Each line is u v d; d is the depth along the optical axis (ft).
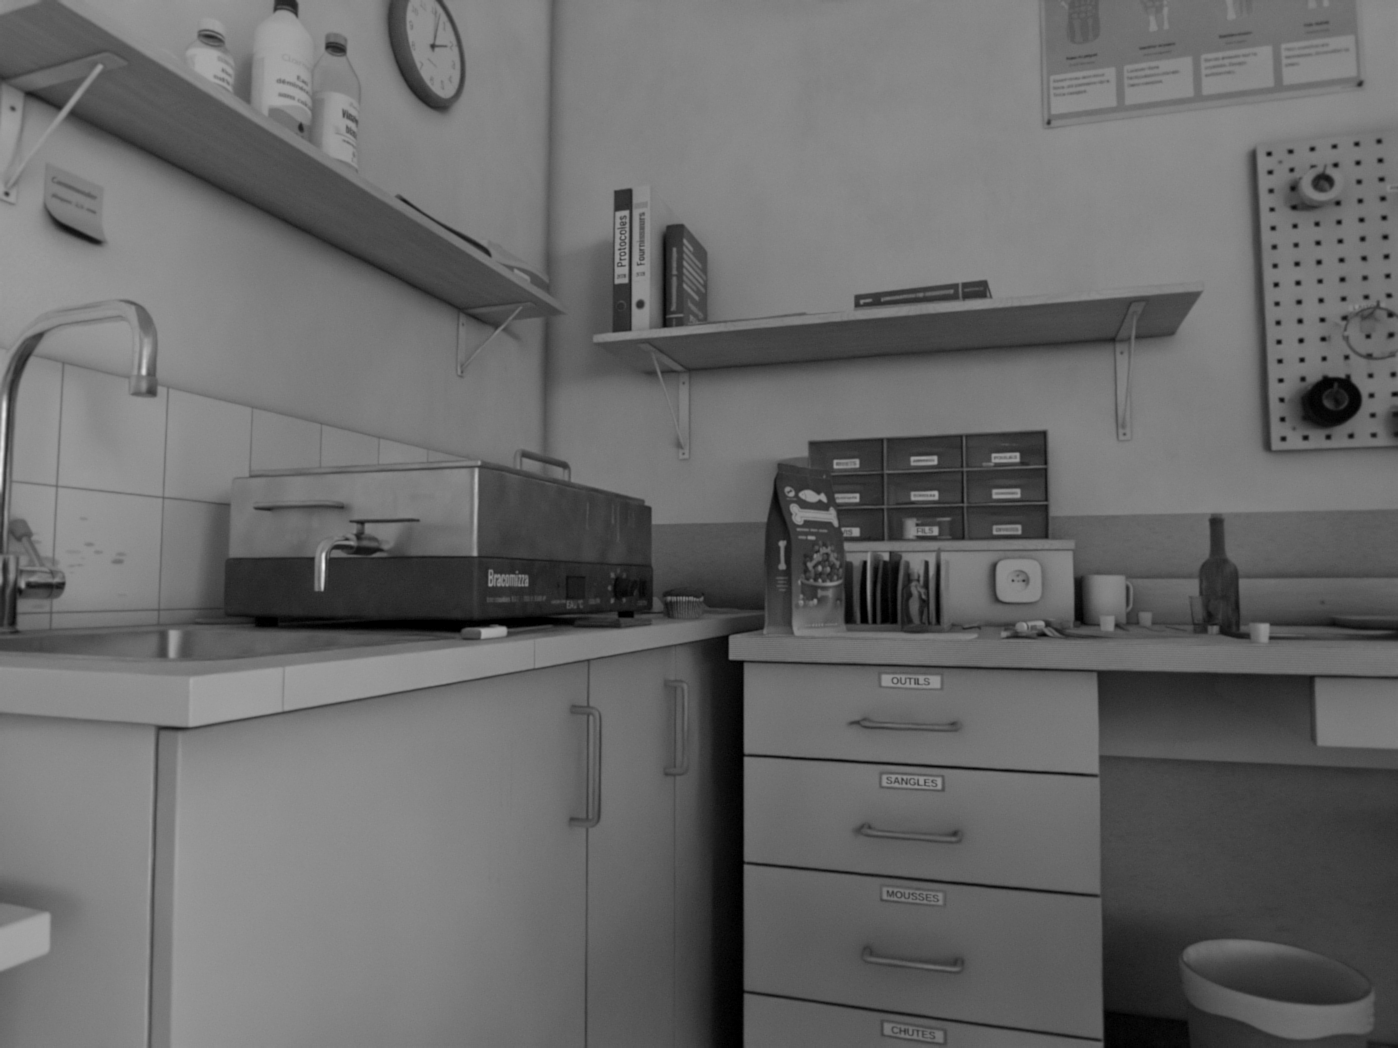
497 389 6.836
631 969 3.994
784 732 4.514
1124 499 6.132
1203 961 5.148
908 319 5.778
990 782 4.197
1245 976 5.164
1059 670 4.139
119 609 3.814
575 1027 3.468
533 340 7.378
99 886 1.863
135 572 3.890
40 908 1.912
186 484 4.148
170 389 4.074
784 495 4.612
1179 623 5.917
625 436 7.316
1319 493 5.769
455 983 2.723
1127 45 6.299
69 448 3.616
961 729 4.253
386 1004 2.418
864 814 4.367
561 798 3.402
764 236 7.054
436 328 6.105
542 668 3.286
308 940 2.153
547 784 3.301
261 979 2.012
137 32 3.969
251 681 1.921
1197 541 5.975
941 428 6.543
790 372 6.921
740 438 7.012
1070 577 5.540
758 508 6.932
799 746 4.486
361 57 5.409
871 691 4.394
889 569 4.927
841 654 4.382
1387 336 5.640
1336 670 3.733
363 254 5.293
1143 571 6.067
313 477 3.698
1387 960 5.487
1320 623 5.663
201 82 3.498
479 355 6.606
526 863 3.144
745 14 7.222
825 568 4.658
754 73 7.166
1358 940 5.543
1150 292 5.256
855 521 6.585
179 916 1.815
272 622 3.861
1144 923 5.927
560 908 3.375
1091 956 4.016
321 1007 2.187
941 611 4.888
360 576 3.591
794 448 6.874
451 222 6.292
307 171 4.218
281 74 4.225
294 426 4.800
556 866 3.352
